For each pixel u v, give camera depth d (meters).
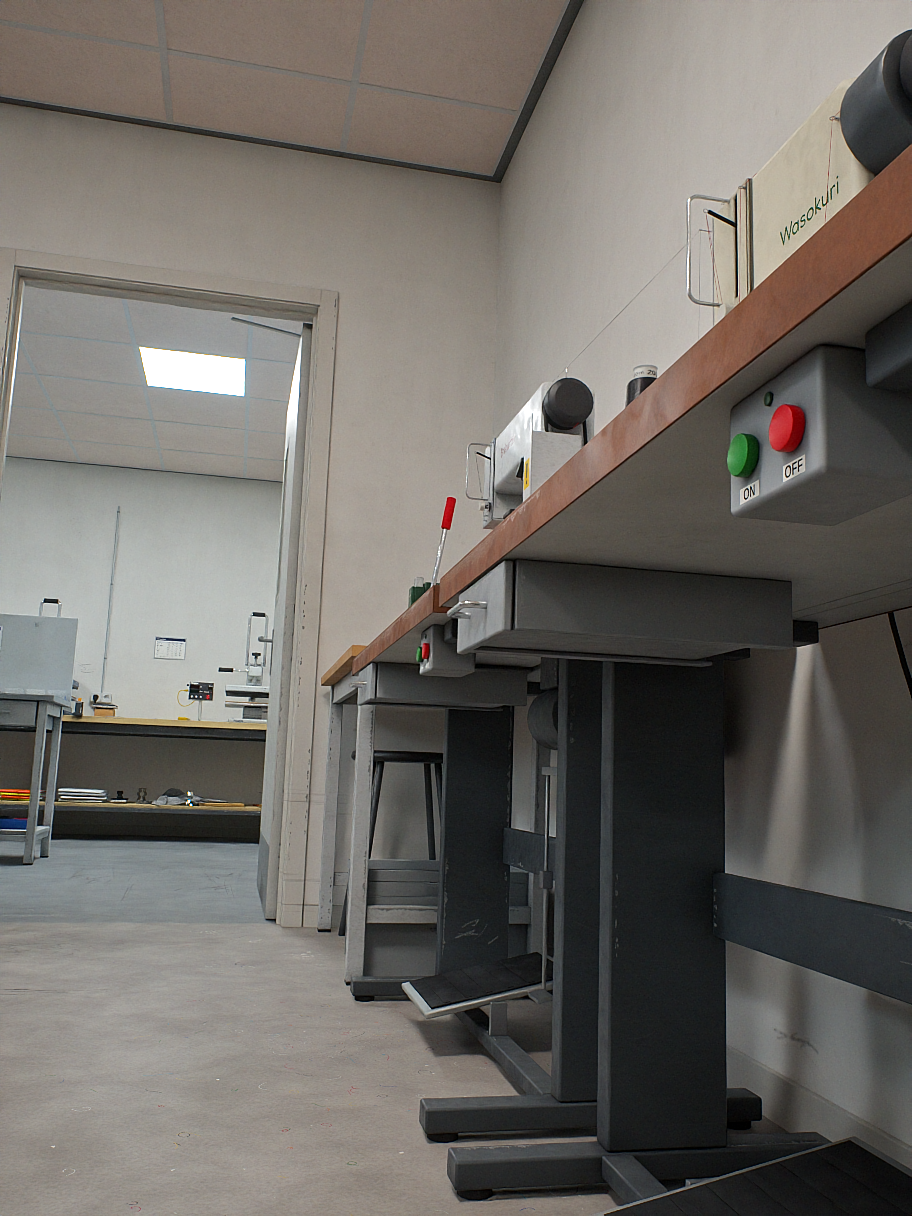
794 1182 0.950
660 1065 1.255
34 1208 1.120
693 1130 1.252
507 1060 1.633
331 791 3.201
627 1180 1.143
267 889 3.348
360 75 3.230
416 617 1.550
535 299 3.186
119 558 7.481
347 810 3.321
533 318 3.194
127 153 3.496
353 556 3.454
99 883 4.208
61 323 5.130
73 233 3.413
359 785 2.433
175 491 7.645
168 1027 1.920
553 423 1.740
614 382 2.422
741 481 0.594
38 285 3.463
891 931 0.949
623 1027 1.252
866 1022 1.316
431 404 3.599
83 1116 1.418
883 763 1.319
